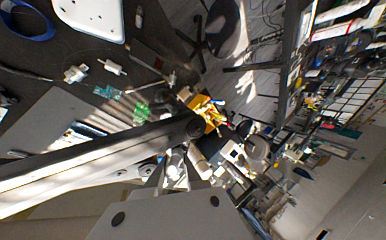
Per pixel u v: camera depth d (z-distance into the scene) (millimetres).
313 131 3410
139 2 239
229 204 55
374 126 5006
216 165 496
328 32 603
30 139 249
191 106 404
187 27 899
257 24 1248
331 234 3258
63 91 241
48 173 79
